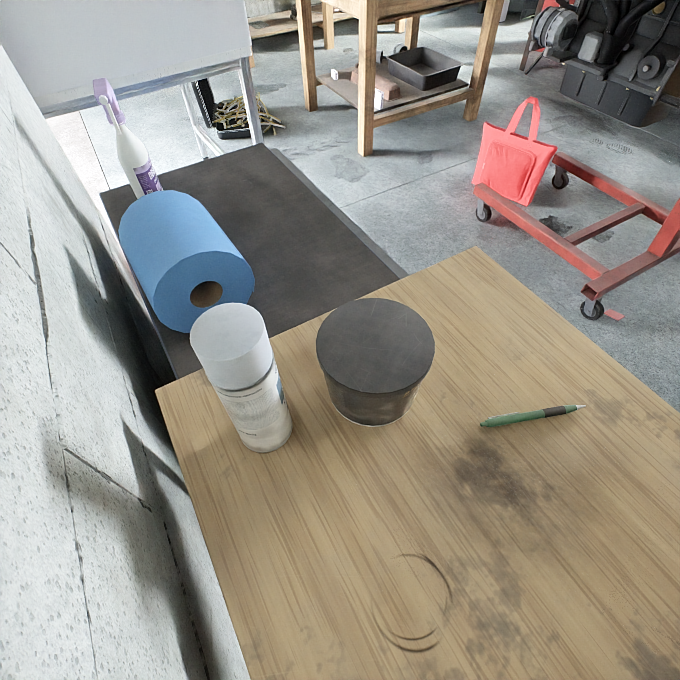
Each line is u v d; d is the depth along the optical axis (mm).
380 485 463
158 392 545
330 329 469
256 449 483
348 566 414
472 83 2631
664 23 1312
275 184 1016
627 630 376
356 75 2664
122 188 1023
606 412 510
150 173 916
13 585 216
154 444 645
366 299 496
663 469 465
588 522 433
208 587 572
